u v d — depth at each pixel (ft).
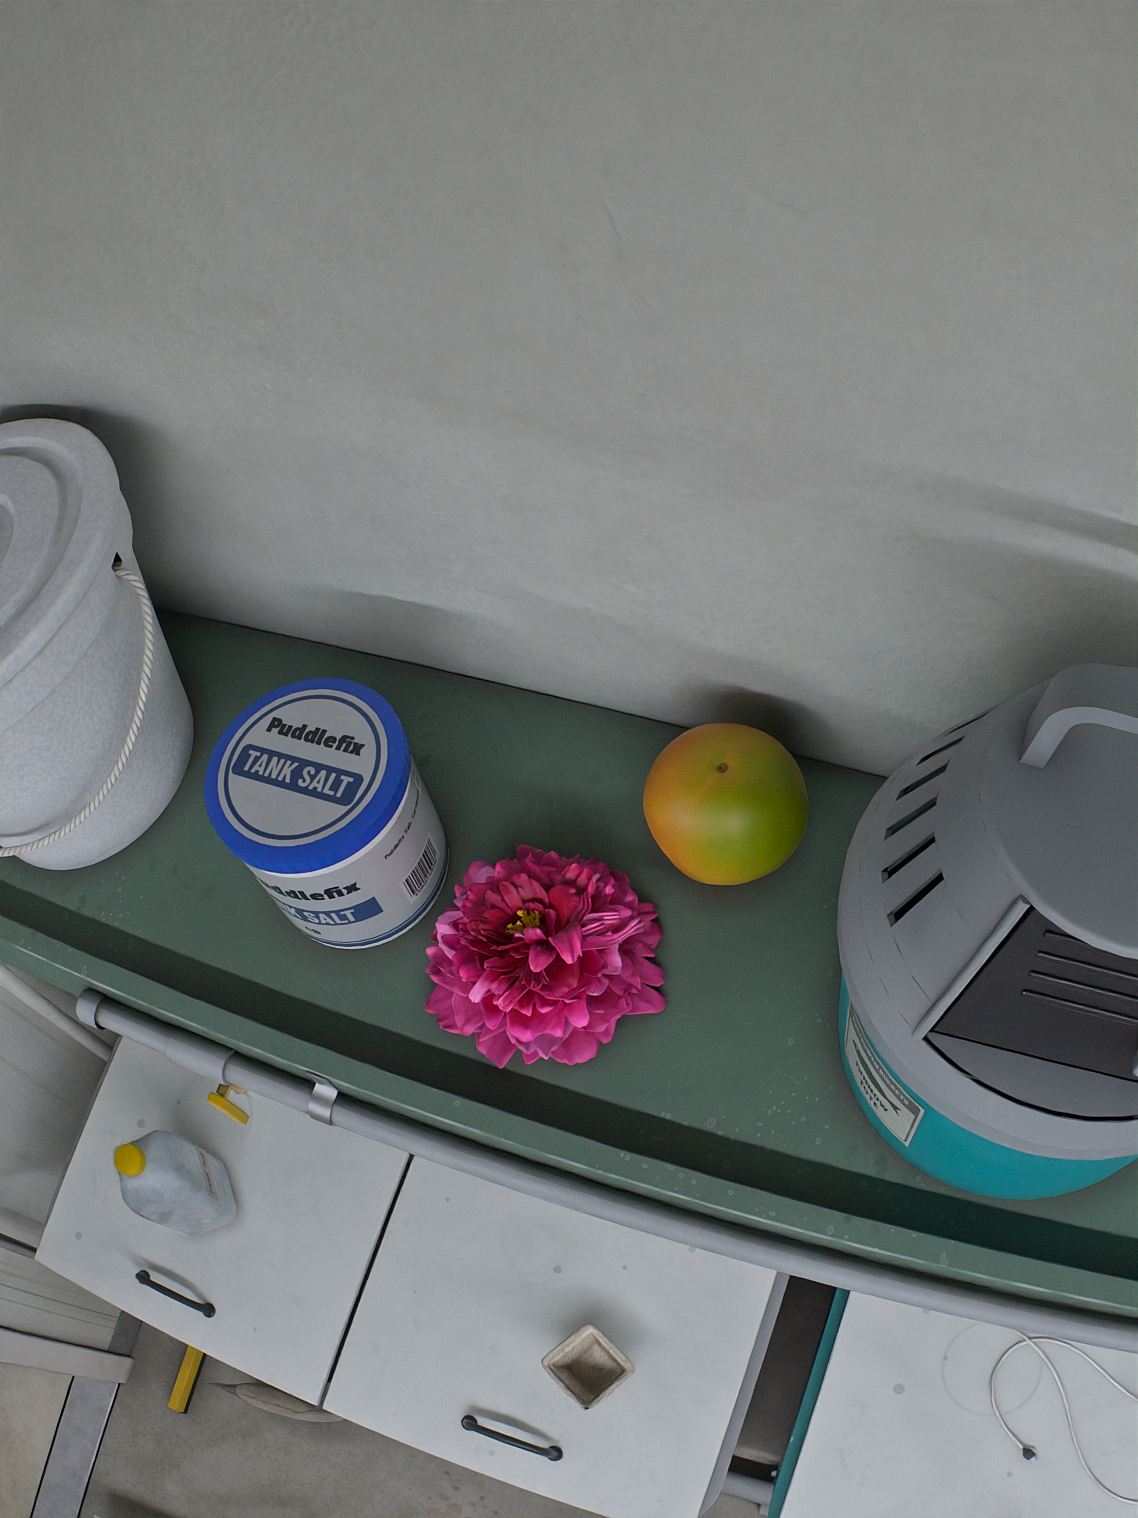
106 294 1.885
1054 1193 2.160
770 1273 4.513
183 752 2.638
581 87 1.345
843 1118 2.296
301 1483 6.259
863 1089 2.178
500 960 2.275
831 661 2.361
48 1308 5.612
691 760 2.335
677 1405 4.250
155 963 2.437
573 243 1.604
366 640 2.796
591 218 1.553
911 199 1.393
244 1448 6.342
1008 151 1.282
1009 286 1.474
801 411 1.800
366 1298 4.423
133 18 1.287
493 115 1.412
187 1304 4.245
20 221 1.724
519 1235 4.575
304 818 2.107
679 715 2.700
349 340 1.893
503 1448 4.145
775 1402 6.629
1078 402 1.616
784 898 2.523
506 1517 6.234
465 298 1.751
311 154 1.523
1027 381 1.613
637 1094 2.318
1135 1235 2.170
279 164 1.549
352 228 1.654
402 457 2.152
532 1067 2.343
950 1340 4.372
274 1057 2.269
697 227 1.527
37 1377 6.430
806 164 1.386
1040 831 1.535
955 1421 4.209
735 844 2.315
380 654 2.837
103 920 2.485
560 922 2.346
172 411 2.177
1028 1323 2.104
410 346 1.877
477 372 1.901
